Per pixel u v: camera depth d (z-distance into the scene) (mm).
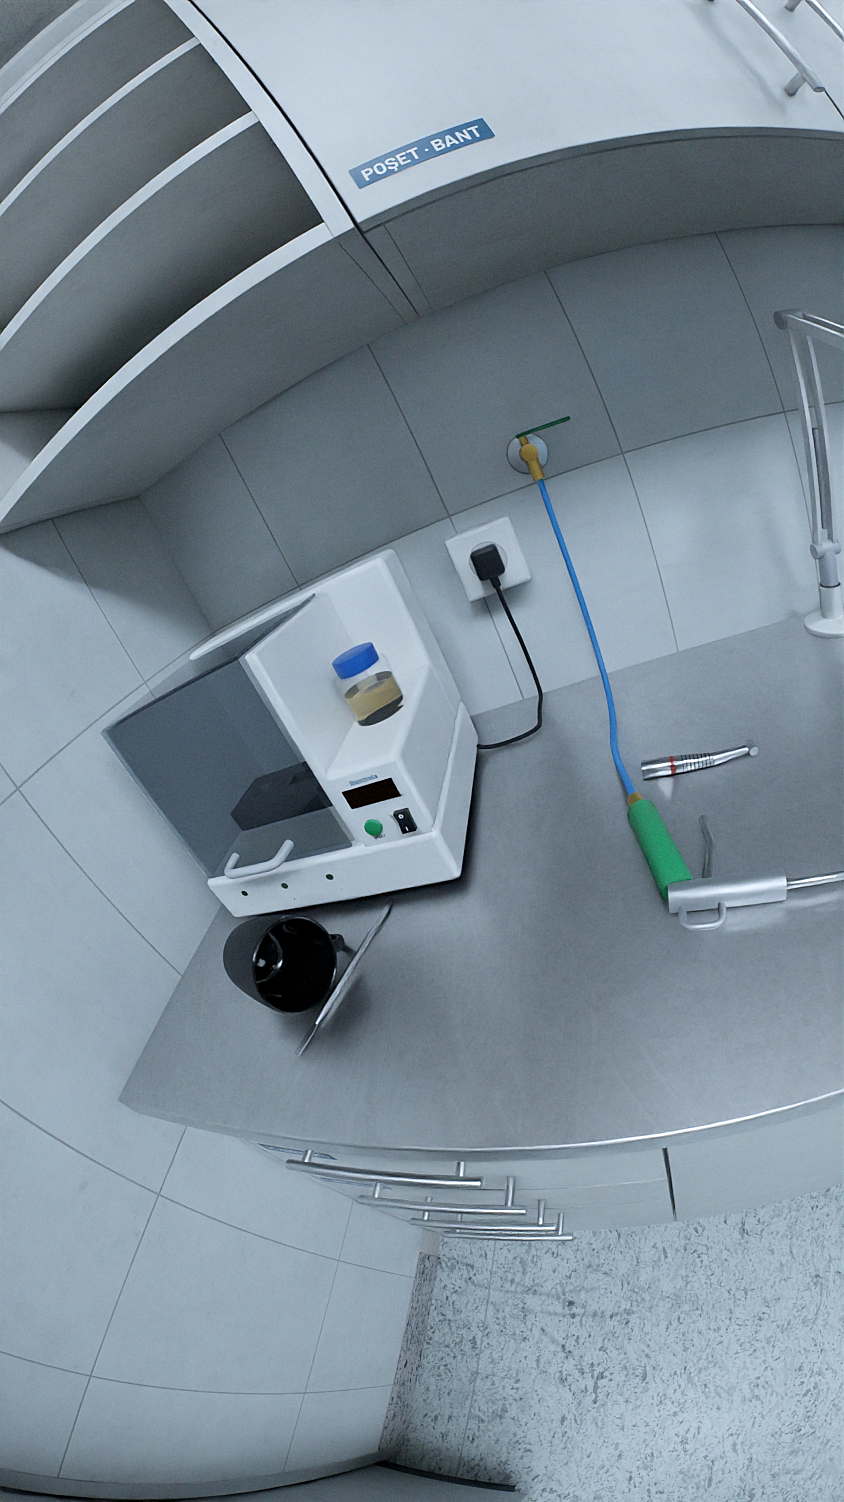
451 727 582
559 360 502
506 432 568
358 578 535
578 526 619
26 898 408
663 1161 367
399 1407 480
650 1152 350
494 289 461
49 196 226
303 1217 569
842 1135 329
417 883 491
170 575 722
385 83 153
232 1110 362
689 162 186
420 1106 312
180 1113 375
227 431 612
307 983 456
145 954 524
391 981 424
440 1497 239
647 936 348
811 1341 327
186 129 230
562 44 106
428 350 521
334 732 484
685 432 518
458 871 478
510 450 575
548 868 456
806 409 379
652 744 533
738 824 387
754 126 116
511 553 618
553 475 588
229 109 223
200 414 492
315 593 553
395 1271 680
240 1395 308
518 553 617
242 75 141
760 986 270
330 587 546
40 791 455
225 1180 490
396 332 512
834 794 352
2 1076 318
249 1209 499
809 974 255
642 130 152
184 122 217
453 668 767
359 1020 401
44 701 481
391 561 547
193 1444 208
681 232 342
